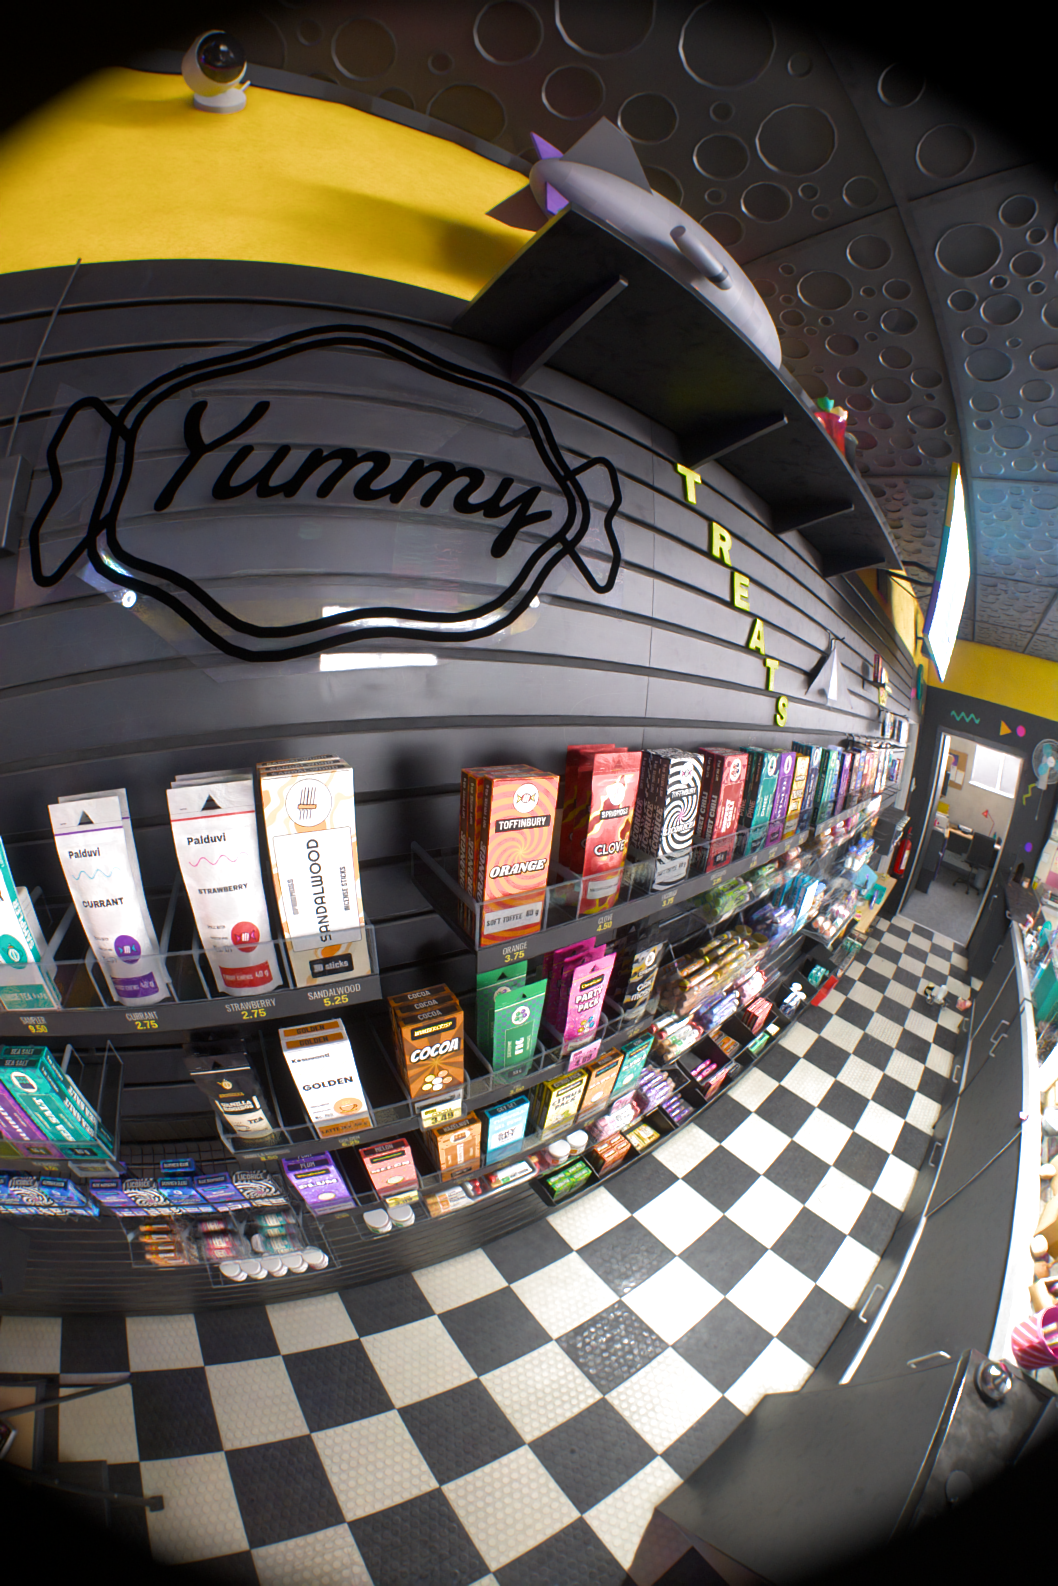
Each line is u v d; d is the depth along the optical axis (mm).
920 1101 1309
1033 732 1879
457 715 502
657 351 329
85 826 201
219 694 360
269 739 402
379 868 503
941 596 882
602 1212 1238
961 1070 1192
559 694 565
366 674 436
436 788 531
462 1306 797
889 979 2495
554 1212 1246
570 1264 993
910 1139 1108
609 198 144
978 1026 1301
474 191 208
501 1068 472
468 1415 361
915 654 2227
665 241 196
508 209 184
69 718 271
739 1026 1148
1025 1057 596
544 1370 536
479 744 526
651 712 661
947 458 632
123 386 172
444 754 507
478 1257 1026
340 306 249
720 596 688
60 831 189
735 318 315
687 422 498
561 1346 630
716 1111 1726
